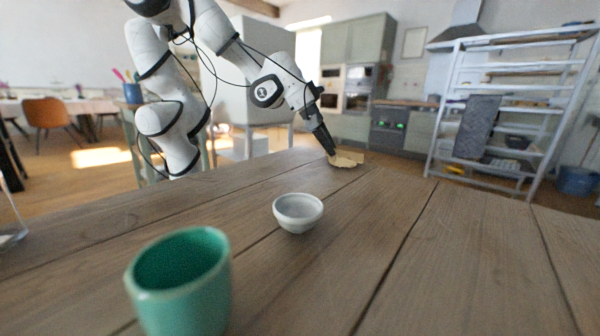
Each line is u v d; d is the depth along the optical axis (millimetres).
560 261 315
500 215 431
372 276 281
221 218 396
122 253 308
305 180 572
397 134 3364
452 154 1511
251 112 1978
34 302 236
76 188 2149
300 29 4939
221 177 576
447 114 1895
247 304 240
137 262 173
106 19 4874
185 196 472
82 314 225
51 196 1985
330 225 384
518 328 223
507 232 378
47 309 229
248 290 257
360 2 3835
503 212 442
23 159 2914
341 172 634
